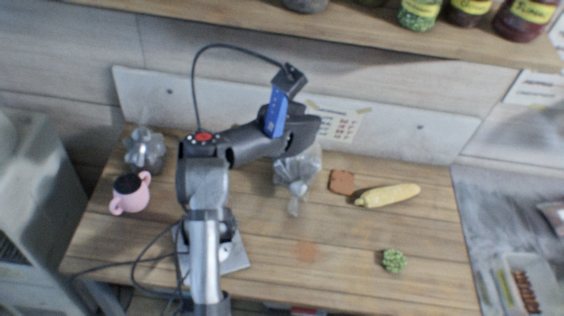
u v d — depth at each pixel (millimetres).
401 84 1042
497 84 1014
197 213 545
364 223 1089
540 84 998
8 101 1234
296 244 1030
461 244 1080
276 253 1009
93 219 1015
